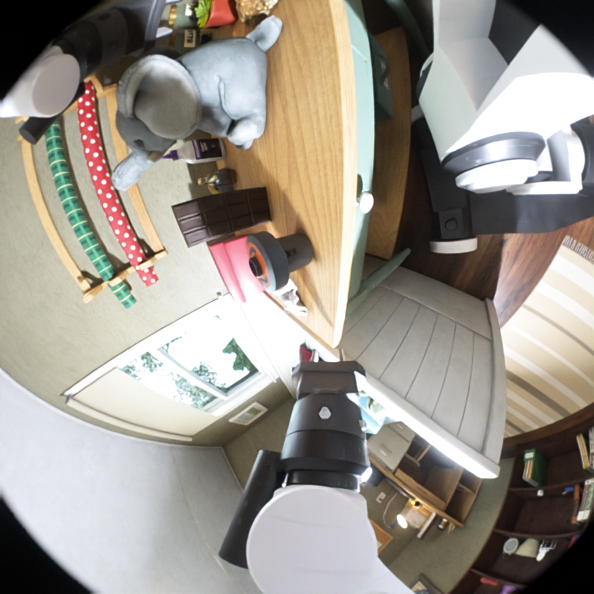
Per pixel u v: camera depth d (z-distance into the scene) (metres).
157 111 0.053
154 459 0.480
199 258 0.492
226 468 1.064
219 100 0.083
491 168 0.062
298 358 1.297
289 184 0.181
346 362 0.207
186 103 0.064
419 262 0.664
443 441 0.152
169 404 0.589
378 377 0.298
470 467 0.103
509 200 0.180
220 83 0.063
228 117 0.113
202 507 0.433
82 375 0.225
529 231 0.163
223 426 1.120
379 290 0.571
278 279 0.176
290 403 1.824
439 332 0.366
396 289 0.558
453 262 0.519
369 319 0.450
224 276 0.350
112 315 0.311
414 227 0.599
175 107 0.061
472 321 0.364
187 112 0.074
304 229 0.210
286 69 0.066
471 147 0.063
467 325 0.356
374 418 0.637
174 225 0.376
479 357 0.266
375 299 0.527
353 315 0.472
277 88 0.090
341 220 0.153
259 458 0.091
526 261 0.245
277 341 0.963
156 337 0.461
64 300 0.157
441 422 0.187
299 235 0.207
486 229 0.279
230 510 0.574
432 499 0.424
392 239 0.553
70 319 0.182
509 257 0.302
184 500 0.386
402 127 0.276
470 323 0.360
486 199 0.237
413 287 0.570
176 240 0.403
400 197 0.436
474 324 0.352
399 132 0.294
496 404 0.154
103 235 0.218
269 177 0.205
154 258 0.343
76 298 0.193
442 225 0.375
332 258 0.196
